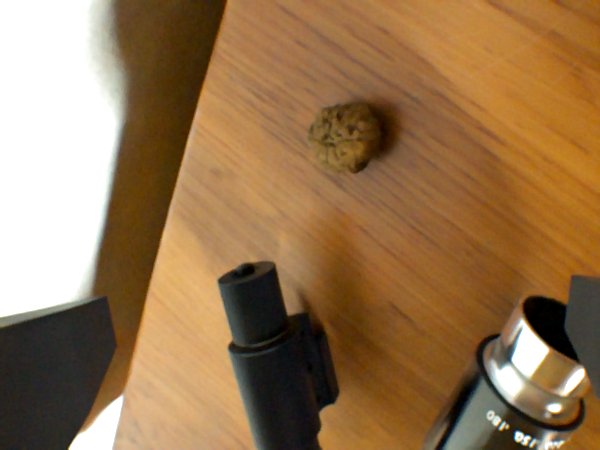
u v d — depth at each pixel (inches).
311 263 9.33
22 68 9.26
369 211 8.43
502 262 7.45
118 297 16.33
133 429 14.25
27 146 10.34
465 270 7.80
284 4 8.27
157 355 12.63
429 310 8.30
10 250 11.47
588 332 3.37
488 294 7.69
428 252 8.05
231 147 9.64
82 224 13.07
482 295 7.75
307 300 9.60
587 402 7.26
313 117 8.54
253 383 8.16
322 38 8.08
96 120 11.54
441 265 7.99
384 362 9.03
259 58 8.80
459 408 6.91
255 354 8.04
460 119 7.26
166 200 15.59
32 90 9.71
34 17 8.89
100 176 12.66
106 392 19.17
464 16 6.86
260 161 9.36
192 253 10.96
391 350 8.89
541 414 6.24
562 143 6.60
